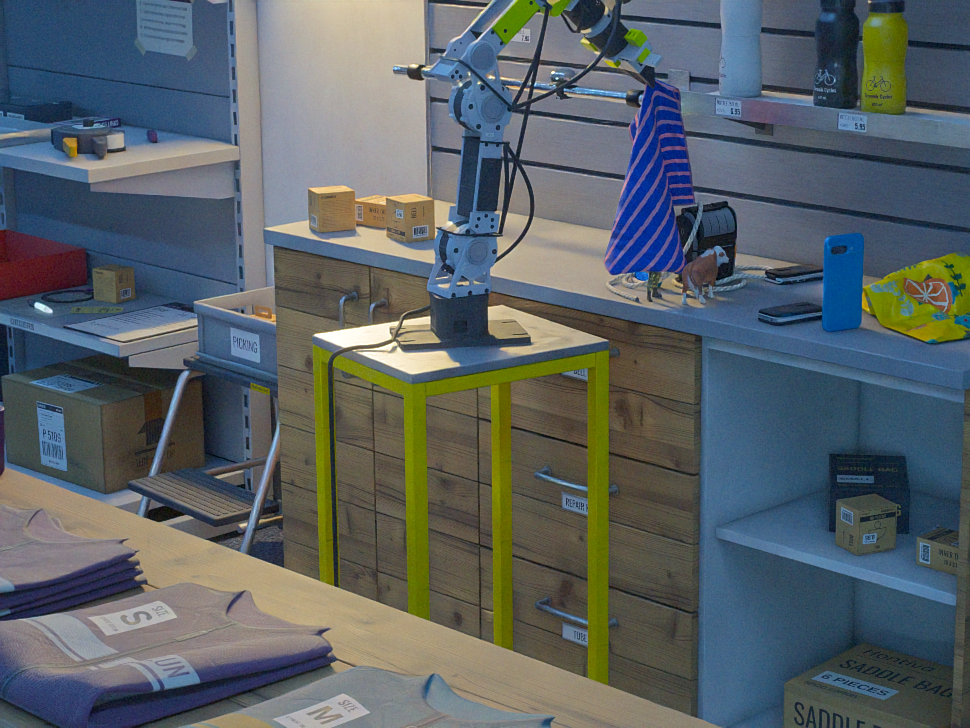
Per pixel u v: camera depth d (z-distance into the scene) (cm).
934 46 382.3
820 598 409.6
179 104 531.7
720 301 381.5
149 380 533.0
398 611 262.4
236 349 486.1
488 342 367.2
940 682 383.7
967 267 371.7
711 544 384.9
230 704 236.8
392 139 486.2
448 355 361.4
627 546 394.1
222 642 248.0
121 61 545.0
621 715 232.8
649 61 369.5
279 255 448.1
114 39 545.4
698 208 389.4
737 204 417.2
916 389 347.0
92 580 265.7
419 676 239.0
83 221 568.5
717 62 414.5
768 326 364.1
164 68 533.4
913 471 402.4
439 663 247.0
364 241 433.6
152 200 546.1
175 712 233.2
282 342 452.4
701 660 389.4
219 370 490.4
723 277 394.4
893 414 403.3
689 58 419.1
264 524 473.2
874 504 370.8
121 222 556.9
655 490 387.0
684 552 384.7
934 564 362.9
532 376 363.0
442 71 360.6
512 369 360.6
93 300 546.1
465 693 238.9
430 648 251.2
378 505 440.2
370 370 361.1
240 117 512.2
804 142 403.7
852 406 406.5
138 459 523.4
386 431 434.5
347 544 449.2
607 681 384.0
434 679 238.5
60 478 529.3
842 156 399.0
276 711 228.7
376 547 443.3
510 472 400.1
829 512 380.9
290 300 448.2
